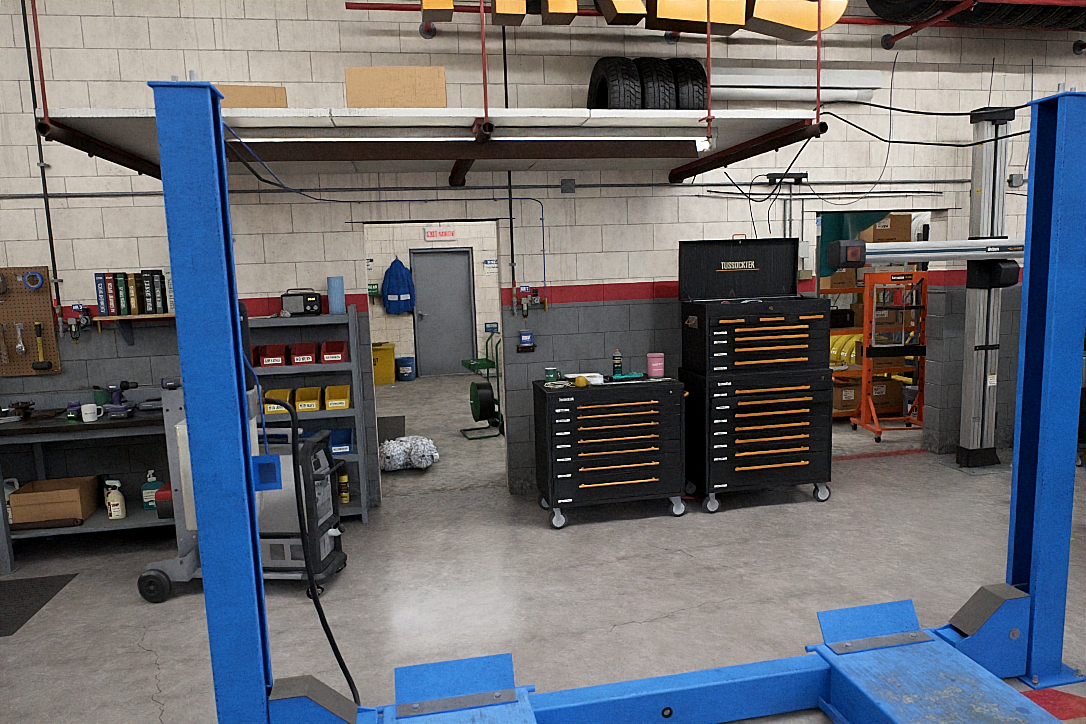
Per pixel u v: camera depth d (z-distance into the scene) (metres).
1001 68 5.770
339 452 4.875
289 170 4.685
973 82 5.739
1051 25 5.239
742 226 5.531
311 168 4.634
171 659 3.251
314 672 3.107
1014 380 6.161
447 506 5.234
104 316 4.542
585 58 5.153
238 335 2.249
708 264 5.134
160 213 4.768
